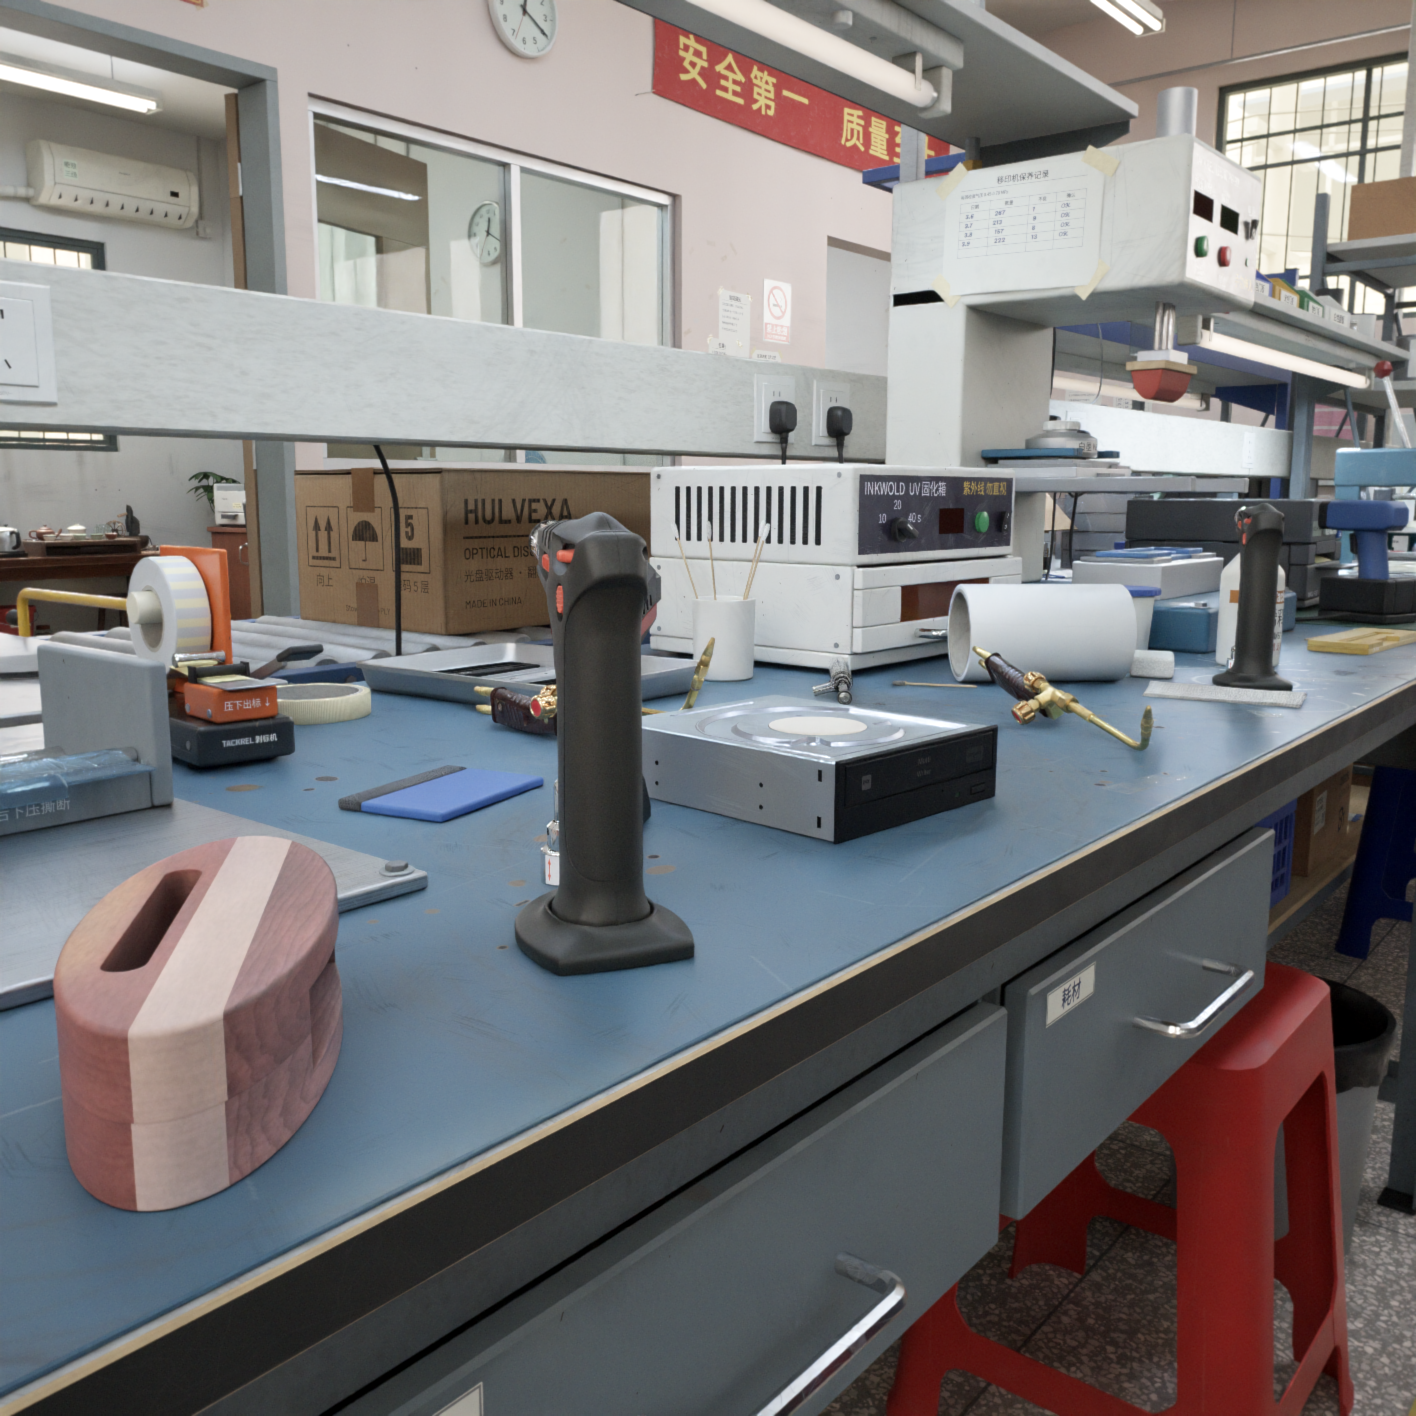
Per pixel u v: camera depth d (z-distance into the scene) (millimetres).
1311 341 2621
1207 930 837
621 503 1909
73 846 600
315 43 3778
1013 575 1417
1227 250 1488
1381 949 2663
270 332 1093
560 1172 360
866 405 1813
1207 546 1975
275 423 1105
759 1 1196
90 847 599
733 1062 419
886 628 1232
